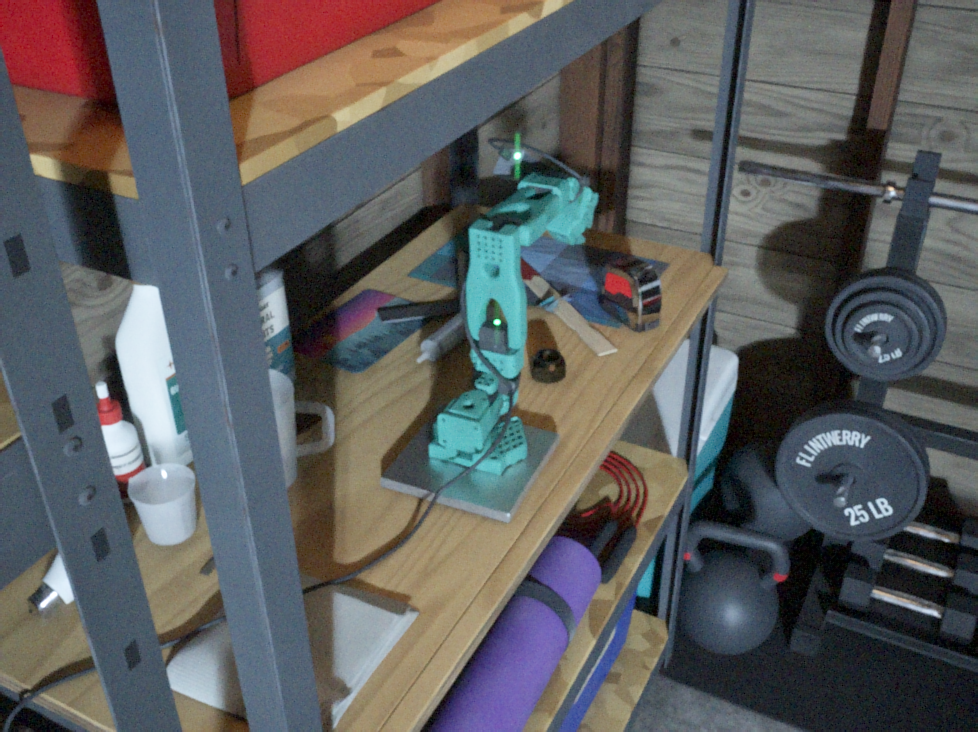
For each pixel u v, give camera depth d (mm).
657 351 1336
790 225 2279
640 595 2096
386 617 944
